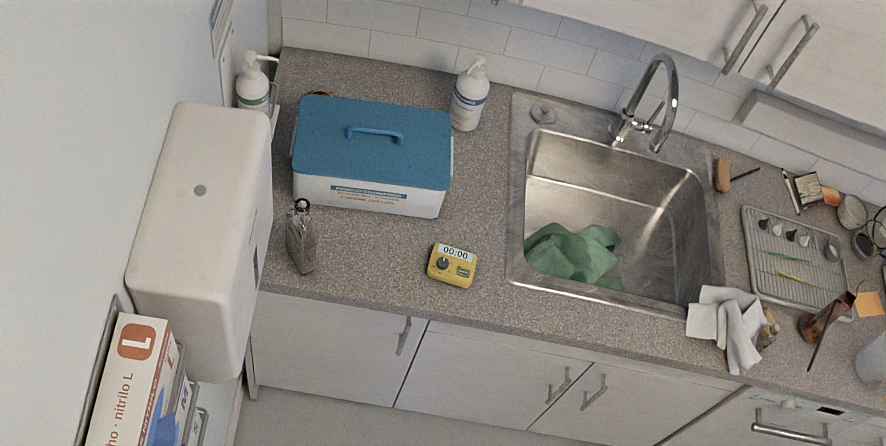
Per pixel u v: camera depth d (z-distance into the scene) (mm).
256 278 1203
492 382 1915
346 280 1545
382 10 1564
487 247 1563
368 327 1753
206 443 1909
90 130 741
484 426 2382
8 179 583
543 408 2016
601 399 1873
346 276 1547
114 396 907
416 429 2385
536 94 1692
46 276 706
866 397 1438
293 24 1663
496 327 1526
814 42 912
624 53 1482
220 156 1012
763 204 1601
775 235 1545
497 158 1633
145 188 982
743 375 1464
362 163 1490
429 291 1534
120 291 959
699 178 1618
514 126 1656
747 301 1451
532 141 1691
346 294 1535
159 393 960
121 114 824
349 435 2384
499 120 1666
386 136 1510
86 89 704
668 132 1333
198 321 1022
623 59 1500
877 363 1367
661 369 1628
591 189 1798
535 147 1715
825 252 1521
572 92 1659
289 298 1689
